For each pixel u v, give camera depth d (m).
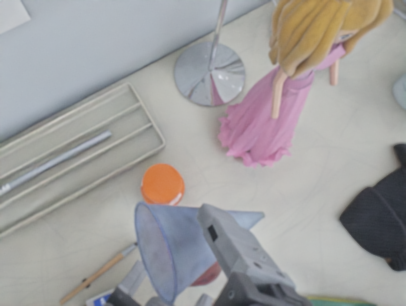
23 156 0.603
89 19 0.465
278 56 0.316
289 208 0.551
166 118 0.610
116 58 0.577
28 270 0.549
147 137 0.599
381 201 0.531
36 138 0.611
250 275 0.205
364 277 0.515
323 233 0.537
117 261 0.538
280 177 0.567
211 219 0.260
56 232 0.564
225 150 0.586
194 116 0.608
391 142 0.572
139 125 0.606
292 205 0.552
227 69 0.620
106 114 0.617
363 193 0.539
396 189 0.543
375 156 0.567
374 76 0.609
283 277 0.212
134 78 0.638
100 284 0.536
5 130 0.596
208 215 0.266
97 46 0.524
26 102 0.556
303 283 0.518
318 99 0.603
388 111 0.588
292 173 0.567
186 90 0.617
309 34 0.267
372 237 0.521
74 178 0.586
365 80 0.607
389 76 0.607
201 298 0.437
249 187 0.565
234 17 0.659
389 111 0.588
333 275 0.518
